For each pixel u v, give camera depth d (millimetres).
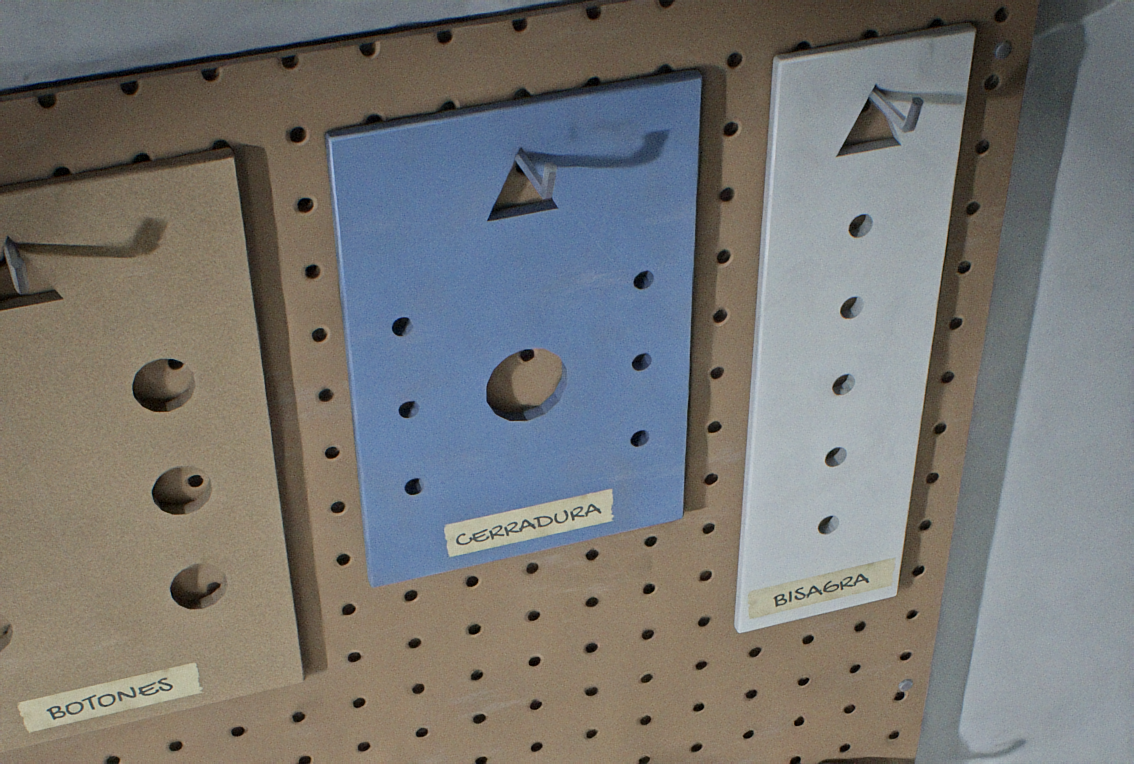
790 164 727
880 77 715
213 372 706
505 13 682
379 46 654
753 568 858
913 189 752
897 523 868
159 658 784
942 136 741
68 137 641
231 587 773
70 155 645
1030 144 793
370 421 742
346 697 842
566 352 750
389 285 706
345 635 819
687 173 715
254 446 733
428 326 723
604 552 835
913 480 865
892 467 845
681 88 692
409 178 681
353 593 805
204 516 746
